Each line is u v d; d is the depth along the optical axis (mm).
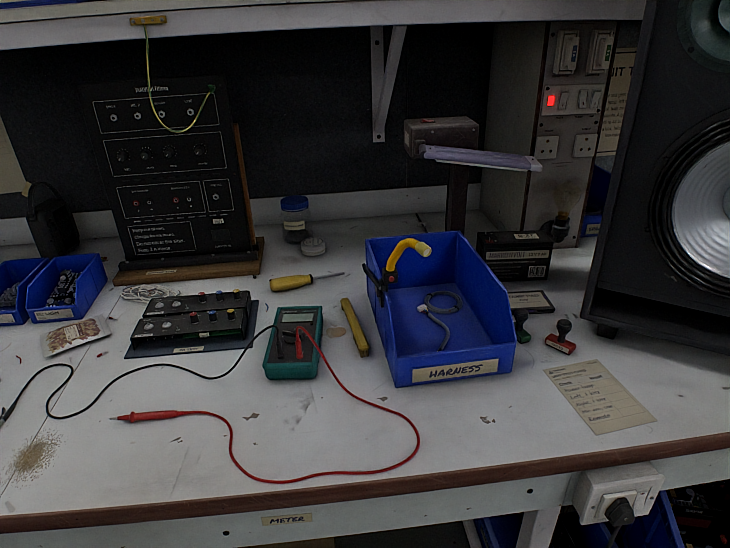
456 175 966
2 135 1188
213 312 894
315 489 618
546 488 691
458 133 900
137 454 674
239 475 639
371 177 1355
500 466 637
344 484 622
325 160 1317
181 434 705
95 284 1053
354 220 1387
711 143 640
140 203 1073
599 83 994
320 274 1116
